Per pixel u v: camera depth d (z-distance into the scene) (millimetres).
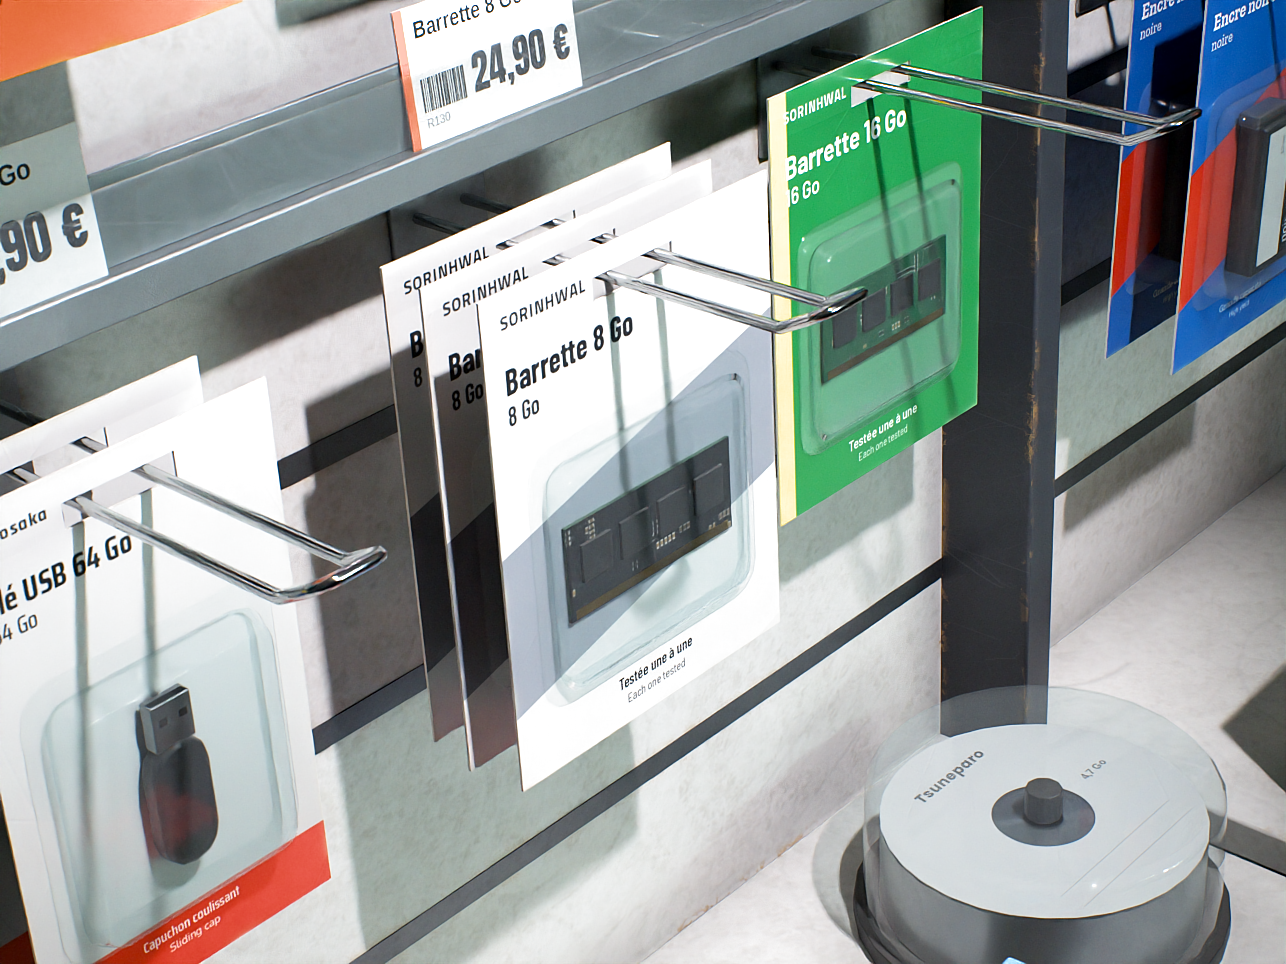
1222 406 1111
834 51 785
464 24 633
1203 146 871
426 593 666
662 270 644
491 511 647
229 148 585
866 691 938
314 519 680
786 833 923
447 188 680
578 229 643
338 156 613
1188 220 880
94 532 535
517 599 637
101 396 556
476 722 669
